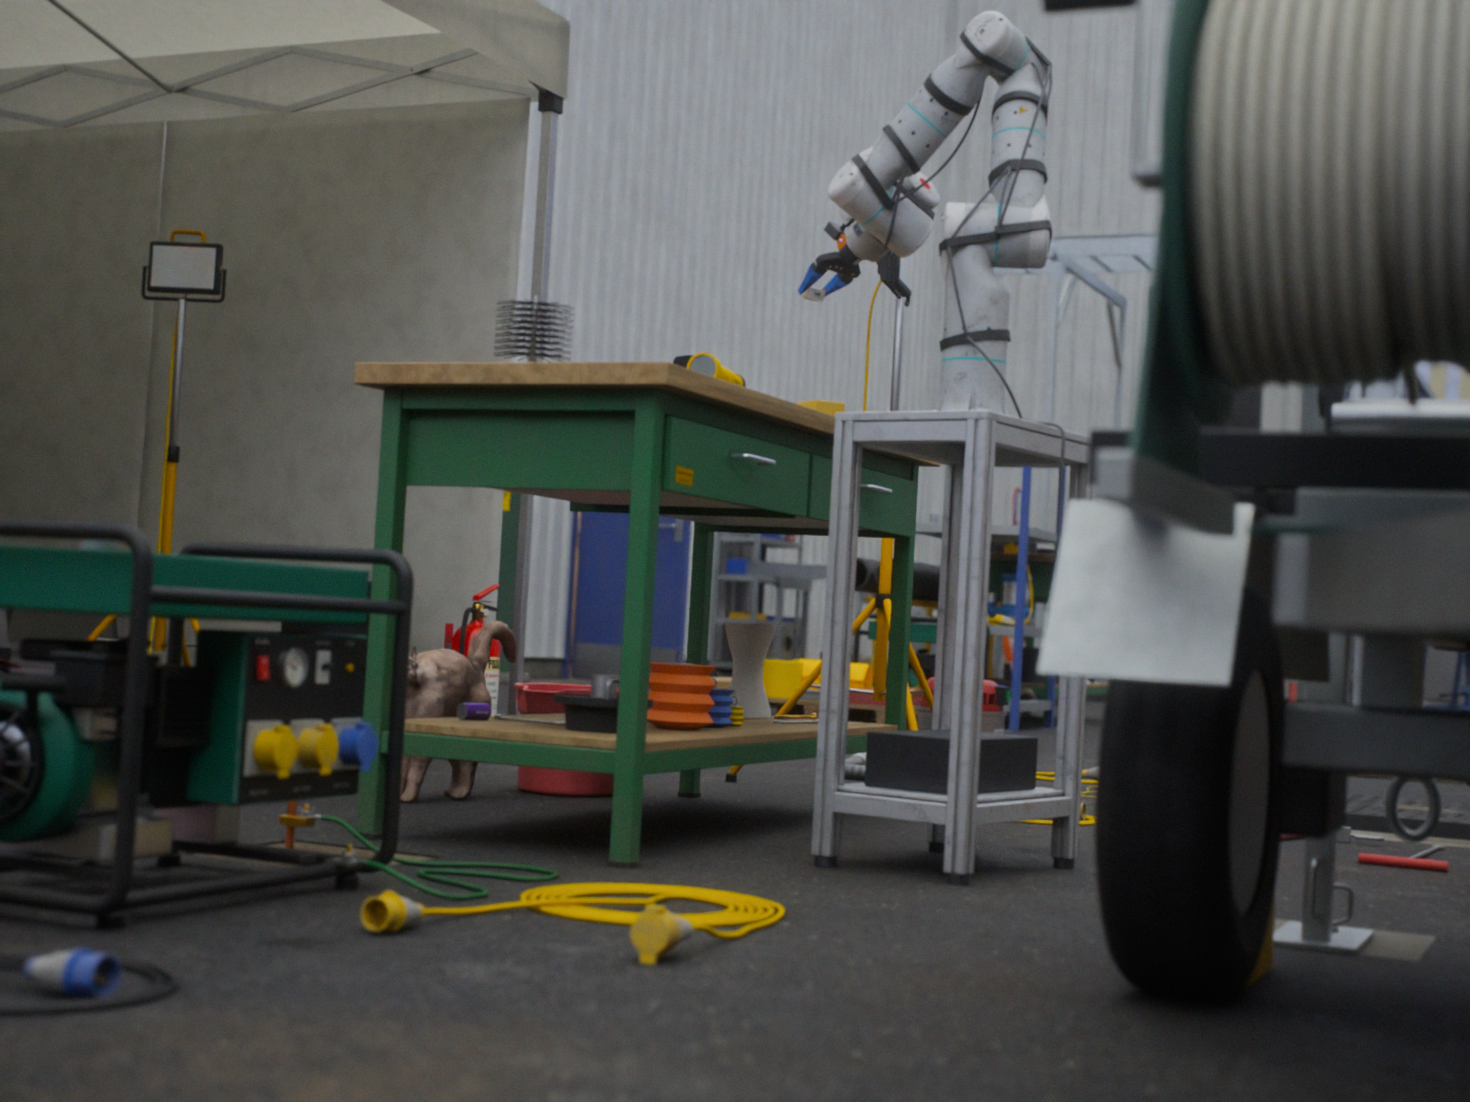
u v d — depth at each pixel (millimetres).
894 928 2952
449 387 3690
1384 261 1618
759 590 16351
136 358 6891
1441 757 2302
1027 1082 1972
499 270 6314
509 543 12124
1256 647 2468
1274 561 2835
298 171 6654
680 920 2575
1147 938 2372
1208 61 1631
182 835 3017
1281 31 1618
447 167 6409
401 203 6481
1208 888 2313
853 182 3952
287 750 2835
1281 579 1762
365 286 6520
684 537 13148
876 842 4147
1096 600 2256
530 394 3616
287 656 2882
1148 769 2321
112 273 6957
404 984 2300
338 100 6692
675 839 3989
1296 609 1755
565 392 3587
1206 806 2296
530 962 2492
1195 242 1668
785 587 14554
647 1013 2211
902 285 5430
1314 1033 2314
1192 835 2298
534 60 6145
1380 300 1622
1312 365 1690
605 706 3713
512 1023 2116
